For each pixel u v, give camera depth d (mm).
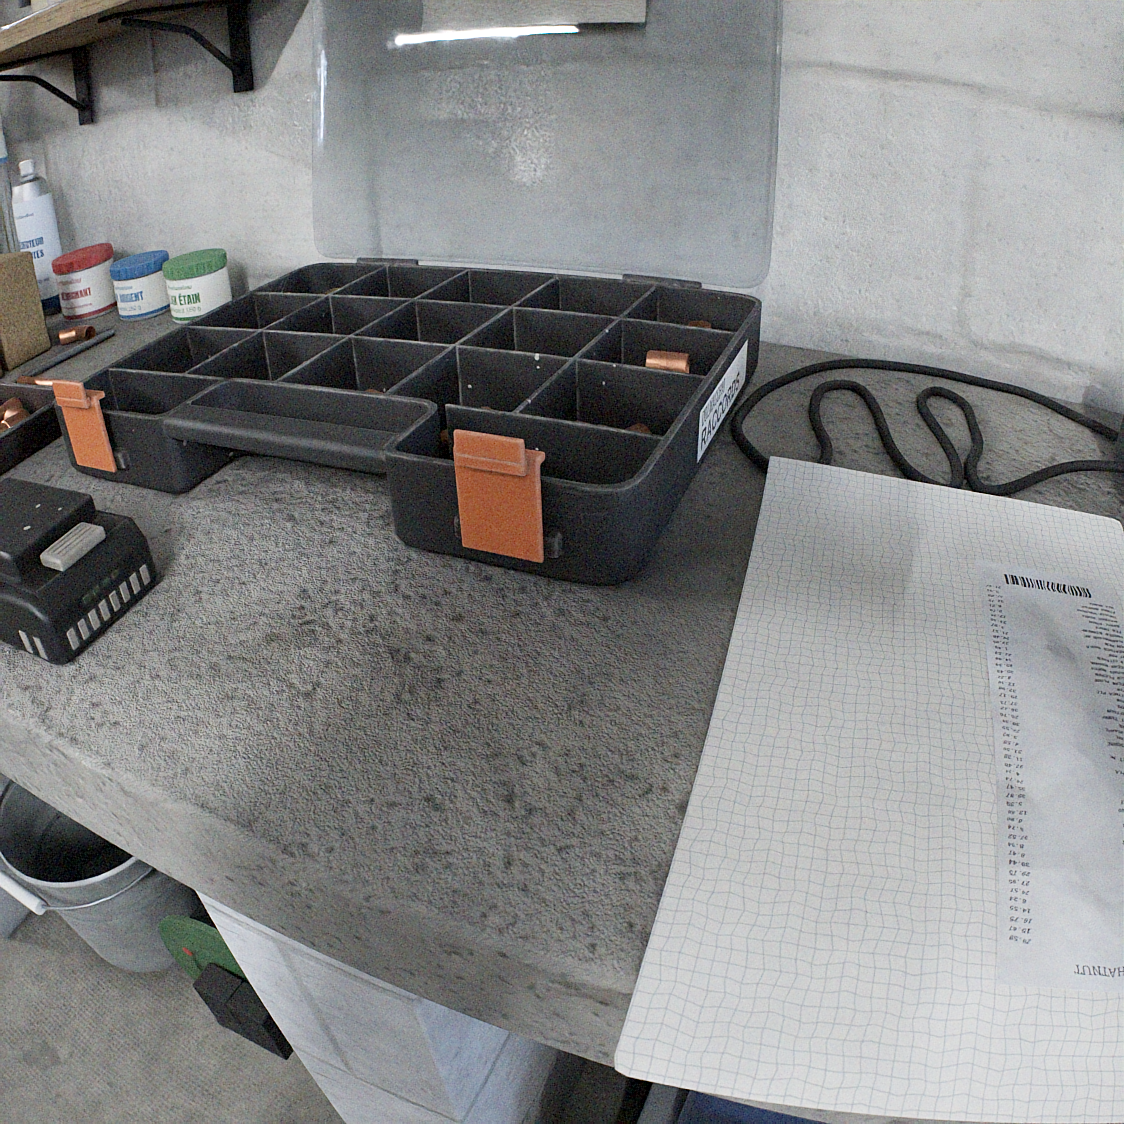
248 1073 904
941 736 309
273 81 705
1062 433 540
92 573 370
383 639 377
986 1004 215
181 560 434
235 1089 883
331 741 326
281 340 575
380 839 287
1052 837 262
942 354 624
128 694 348
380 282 697
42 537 360
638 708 338
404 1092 527
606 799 300
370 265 706
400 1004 419
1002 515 443
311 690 350
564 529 387
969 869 257
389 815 296
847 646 360
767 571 408
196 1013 970
